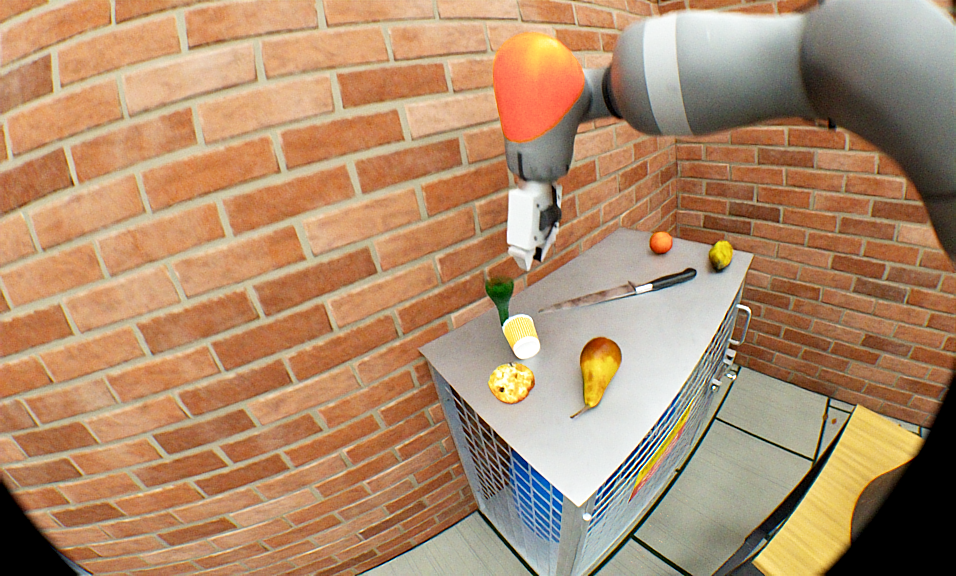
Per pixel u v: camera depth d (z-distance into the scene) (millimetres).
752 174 928
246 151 435
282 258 480
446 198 628
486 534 725
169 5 338
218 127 408
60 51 252
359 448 576
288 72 454
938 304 311
